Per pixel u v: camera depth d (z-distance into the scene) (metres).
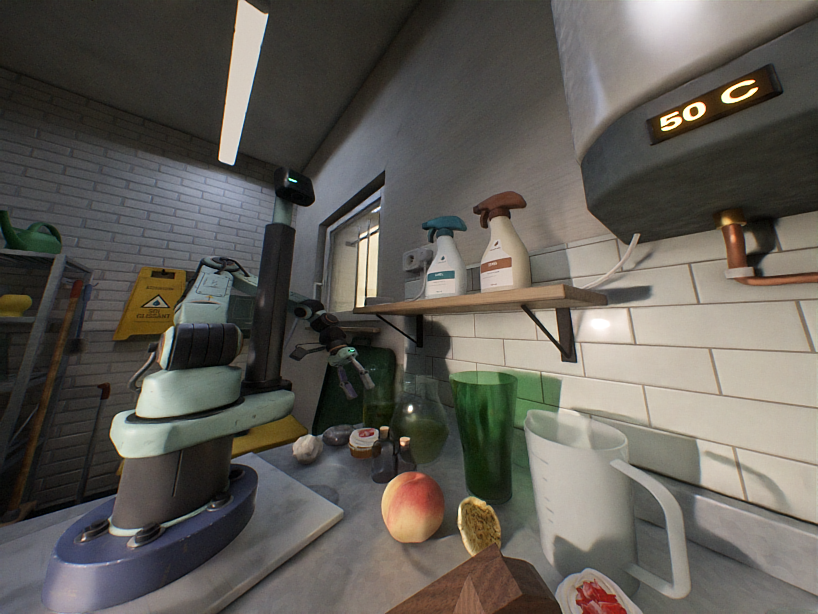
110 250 1.454
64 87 1.425
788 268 0.289
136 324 1.422
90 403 1.323
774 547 0.258
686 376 0.336
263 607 0.232
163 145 1.683
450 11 0.876
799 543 0.249
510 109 0.626
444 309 0.492
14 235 1.064
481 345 0.583
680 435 0.333
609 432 0.388
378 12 1.091
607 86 0.237
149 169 1.621
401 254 0.896
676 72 0.197
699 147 0.184
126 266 1.485
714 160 0.192
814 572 0.241
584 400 0.418
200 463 0.296
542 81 0.570
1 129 1.282
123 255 1.484
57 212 1.354
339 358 0.507
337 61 1.293
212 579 0.247
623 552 0.285
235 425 0.320
